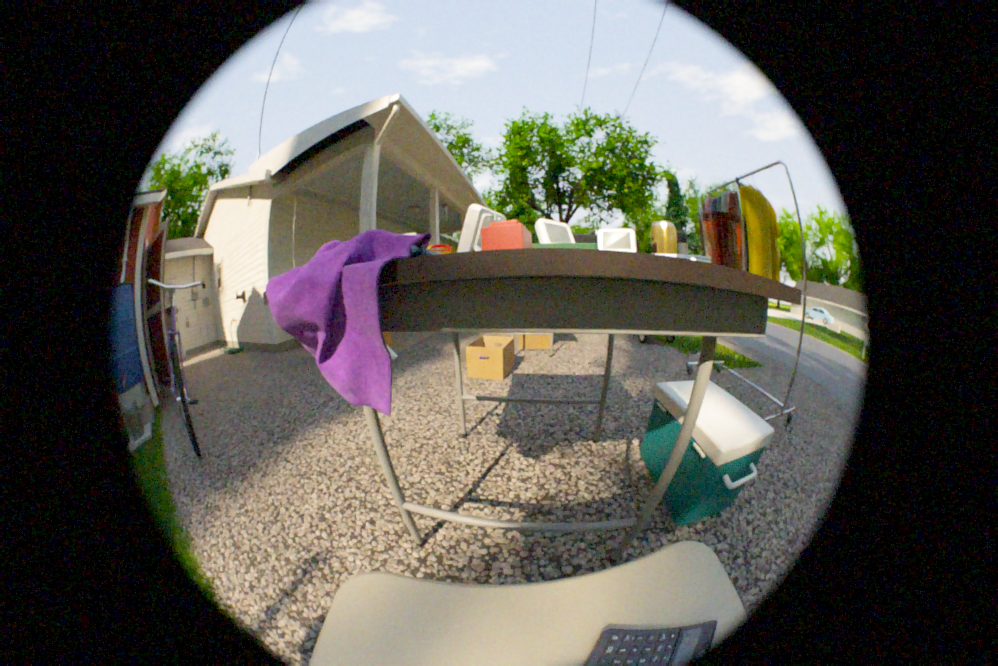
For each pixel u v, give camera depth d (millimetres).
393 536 502
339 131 1689
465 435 1034
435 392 1512
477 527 562
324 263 194
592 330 216
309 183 2280
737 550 176
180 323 2063
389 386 228
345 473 739
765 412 687
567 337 2865
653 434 702
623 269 151
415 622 85
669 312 193
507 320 231
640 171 6397
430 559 440
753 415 376
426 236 215
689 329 191
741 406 443
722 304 174
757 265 673
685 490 424
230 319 2886
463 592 123
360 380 230
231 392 1223
